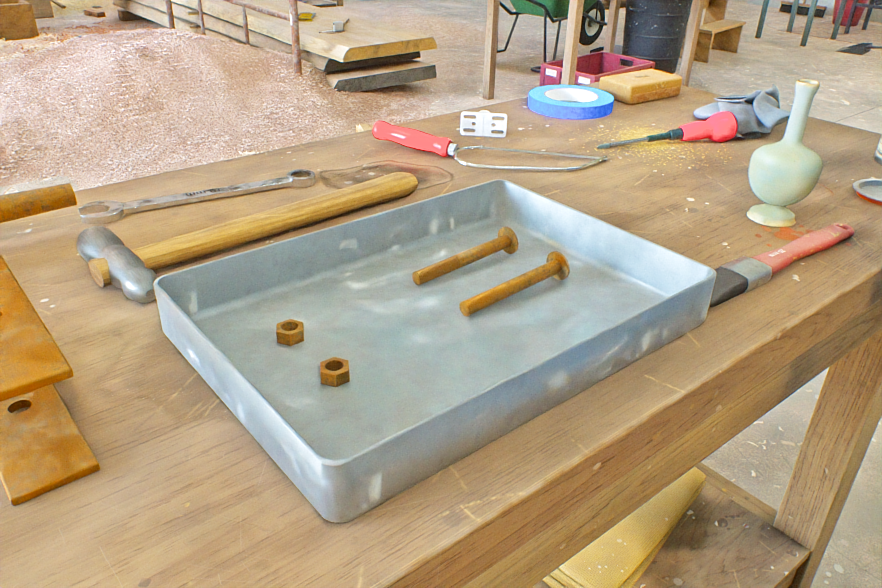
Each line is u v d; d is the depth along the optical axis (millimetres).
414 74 4303
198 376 486
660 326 508
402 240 644
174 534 370
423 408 455
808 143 955
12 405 448
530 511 411
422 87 4535
